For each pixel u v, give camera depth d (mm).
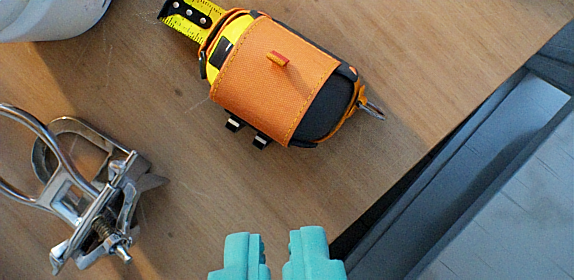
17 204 512
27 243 515
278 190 470
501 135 1136
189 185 483
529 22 422
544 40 422
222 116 470
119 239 432
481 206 634
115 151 483
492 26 427
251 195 474
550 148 610
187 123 476
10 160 508
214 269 488
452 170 1161
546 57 969
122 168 432
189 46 468
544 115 1118
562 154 608
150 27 471
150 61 475
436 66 437
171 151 482
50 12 401
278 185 470
